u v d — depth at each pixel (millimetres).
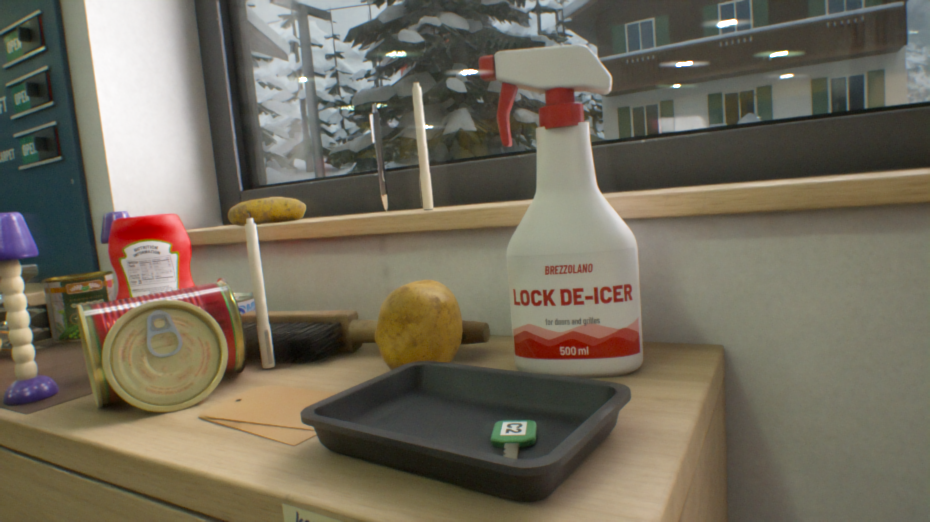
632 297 423
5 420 458
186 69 1024
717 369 437
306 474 316
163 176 983
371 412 381
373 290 668
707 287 488
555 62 422
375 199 896
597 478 283
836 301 441
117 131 914
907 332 421
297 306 734
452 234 605
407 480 299
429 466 290
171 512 351
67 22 902
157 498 358
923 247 409
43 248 1021
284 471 322
